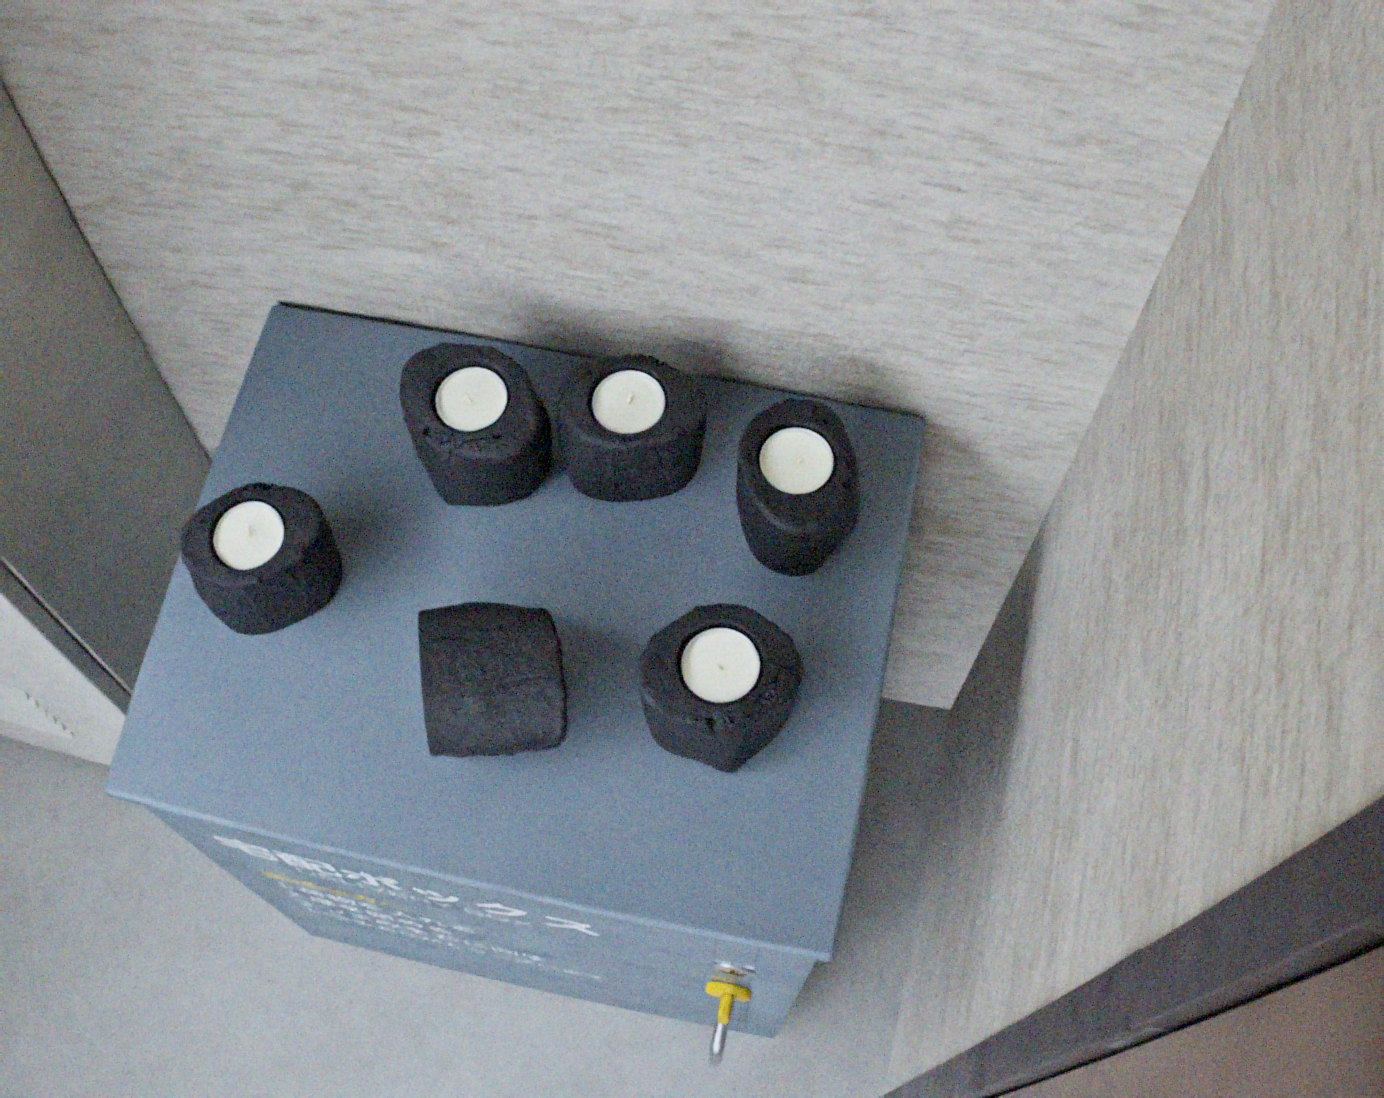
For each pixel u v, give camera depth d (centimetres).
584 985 113.2
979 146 68.0
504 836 79.8
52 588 95.6
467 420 82.7
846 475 81.2
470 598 85.3
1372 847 32.3
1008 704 100.0
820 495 80.5
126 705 111.1
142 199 85.8
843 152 70.6
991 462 94.4
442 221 82.5
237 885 129.2
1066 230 72.1
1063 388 85.0
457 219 82.1
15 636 97.4
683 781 81.1
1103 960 58.0
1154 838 54.4
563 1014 125.2
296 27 69.3
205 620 84.6
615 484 85.5
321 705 82.7
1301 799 39.1
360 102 74.0
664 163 74.2
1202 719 51.2
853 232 76.2
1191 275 65.6
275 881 99.7
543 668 76.9
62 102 77.9
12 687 112.1
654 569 86.1
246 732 82.0
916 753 134.7
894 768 134.1
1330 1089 33.2
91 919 127.6
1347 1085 32.2
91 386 96.0
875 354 86.1
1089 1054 57.4
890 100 66.5
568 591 85.5
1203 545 55.7
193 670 83.4
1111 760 64.8
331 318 92.8
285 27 69.4
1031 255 74.6
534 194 78.6
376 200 81.8
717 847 79.7
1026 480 95.6
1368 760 34.8
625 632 84.5
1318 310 45.4
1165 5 57.2
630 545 86.7
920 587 113.6
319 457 88.9
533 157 75.7
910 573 111.8
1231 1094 40.3
